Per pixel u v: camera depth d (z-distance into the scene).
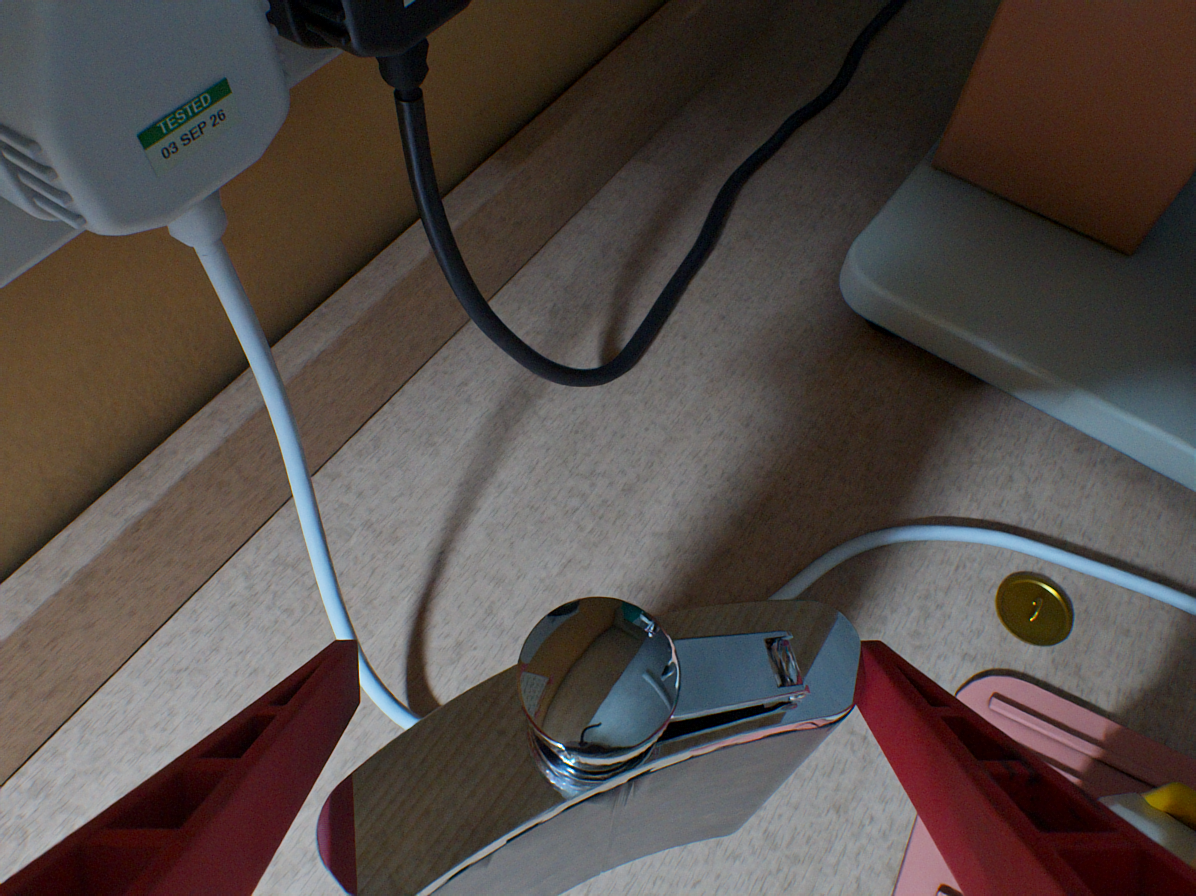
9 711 0.235
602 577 0.288
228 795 0.101
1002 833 0.097
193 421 0.257
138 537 0.244
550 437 0.317
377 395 0.315
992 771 0.107
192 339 0.247
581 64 0.354
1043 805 0.106
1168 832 0.212
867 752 0.259
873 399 0.331
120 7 0.121
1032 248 0.336
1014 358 0.306
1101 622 0.284
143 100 0.130
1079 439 0.324
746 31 0.445
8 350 0.200
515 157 0.325
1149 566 0.296
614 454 0.314
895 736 0.132
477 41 0.290
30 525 0.230
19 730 0.242
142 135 0.133
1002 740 0.115
